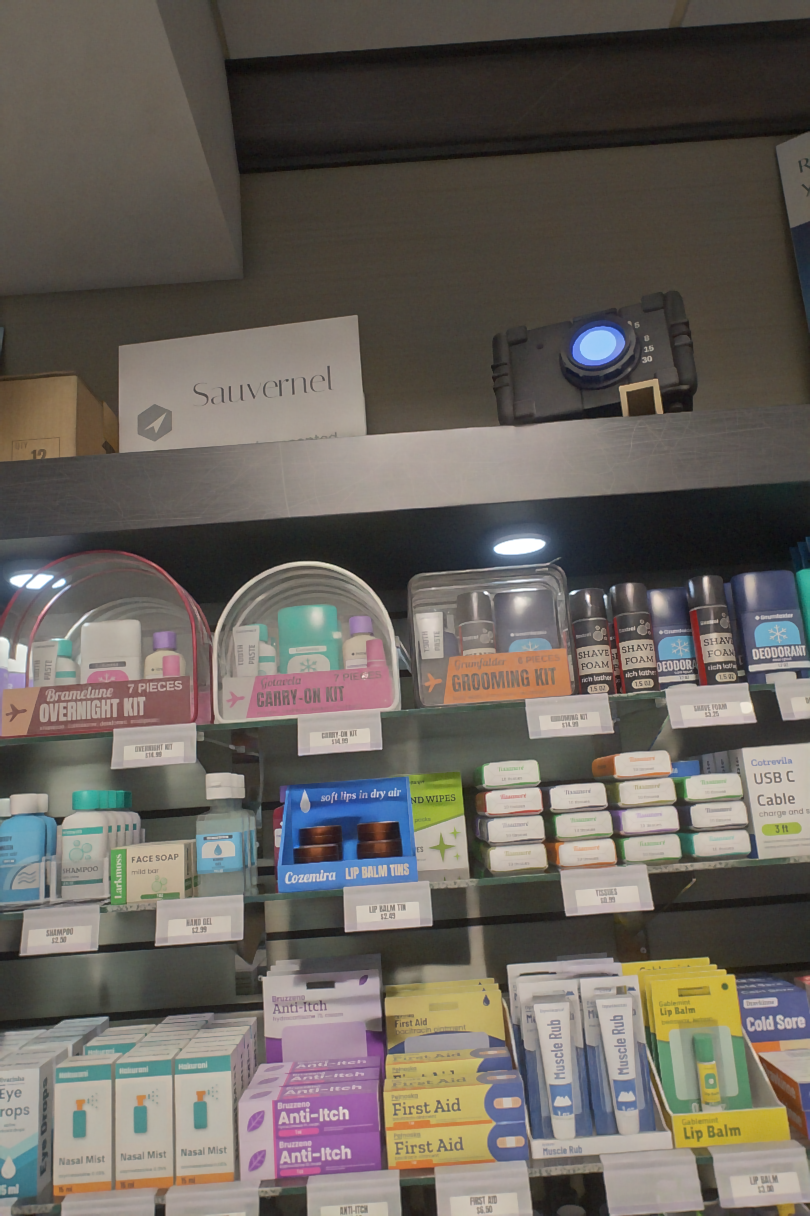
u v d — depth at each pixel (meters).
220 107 1.155
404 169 1.286
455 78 1.238
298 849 0.788
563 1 1.169
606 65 1.237
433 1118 0.729
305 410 1.013
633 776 0.790
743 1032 0.810
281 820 0.890
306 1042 0.874
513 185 1.278
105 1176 0.723
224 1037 0.801
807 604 0.827
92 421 0.964
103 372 1.221
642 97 1.256
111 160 1.009
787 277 1.239
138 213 1.101
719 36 1.227
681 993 0.820
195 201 1.087
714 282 1.239
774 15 1.214
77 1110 0.735
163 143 0.990
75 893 0.776
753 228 1.257
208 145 1.043
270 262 1.256
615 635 0.841
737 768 0.807
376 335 1.228
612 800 0.810
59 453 0.910
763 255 1.247
